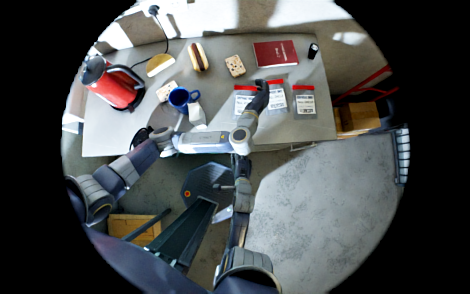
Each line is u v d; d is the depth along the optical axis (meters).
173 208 1.461
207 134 0.464
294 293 1.348
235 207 0.504
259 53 0.660
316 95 0.648
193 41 0.682
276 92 0.640
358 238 1.410
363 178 1.484
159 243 0.498
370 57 0.837
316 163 1.506
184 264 0.443
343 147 1.524
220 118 0.638
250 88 0.643
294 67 0.664
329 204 1.458
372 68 0.964
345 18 0.564
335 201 1.461
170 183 1.489
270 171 1.499
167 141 0.517
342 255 1.391
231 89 0.652
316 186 1.480
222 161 1.512
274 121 0.635
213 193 1.233
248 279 0.248
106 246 0.216
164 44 0.682
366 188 1.472
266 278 0.248
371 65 0.928
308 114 0.633
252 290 0.214
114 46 0.653
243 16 0.594
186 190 1.238
